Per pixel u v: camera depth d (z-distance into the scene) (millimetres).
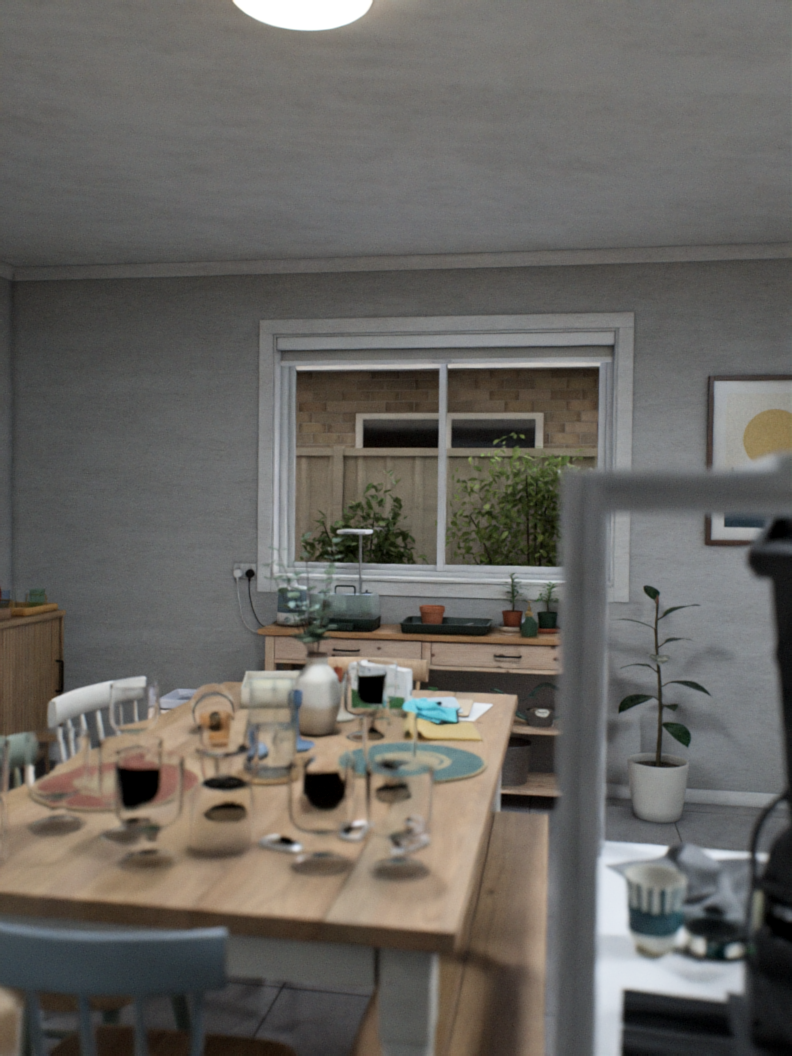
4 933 1111
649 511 861
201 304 4605
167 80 2614
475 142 3024
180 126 2929
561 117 2824
